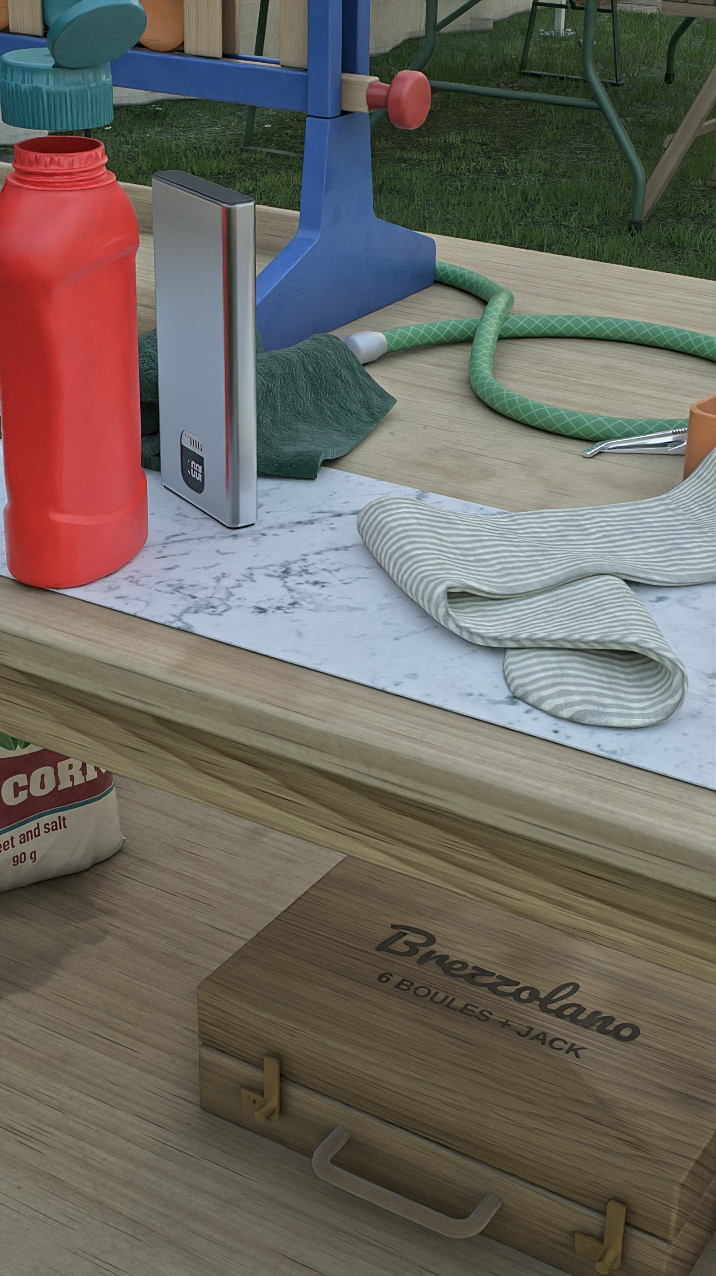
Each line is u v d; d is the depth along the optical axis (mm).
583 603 742
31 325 722
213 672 712
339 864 1223
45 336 723
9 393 742
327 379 950
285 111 4927
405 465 915
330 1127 1085
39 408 739
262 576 789
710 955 676
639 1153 980
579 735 670
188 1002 1238
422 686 702
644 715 674
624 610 724
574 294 1197
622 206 3954
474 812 656
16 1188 1079
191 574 790
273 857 1398
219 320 794
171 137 4592
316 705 690
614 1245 992
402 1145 1059
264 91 1077
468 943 1146
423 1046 1056
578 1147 987
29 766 1299
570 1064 1045
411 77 1035
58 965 1272
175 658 722
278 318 1061
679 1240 989
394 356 1073
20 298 717
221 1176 1091
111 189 726
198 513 851
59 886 1358
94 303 733
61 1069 1175
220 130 4682
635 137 4619
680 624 755
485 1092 1022
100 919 1322
